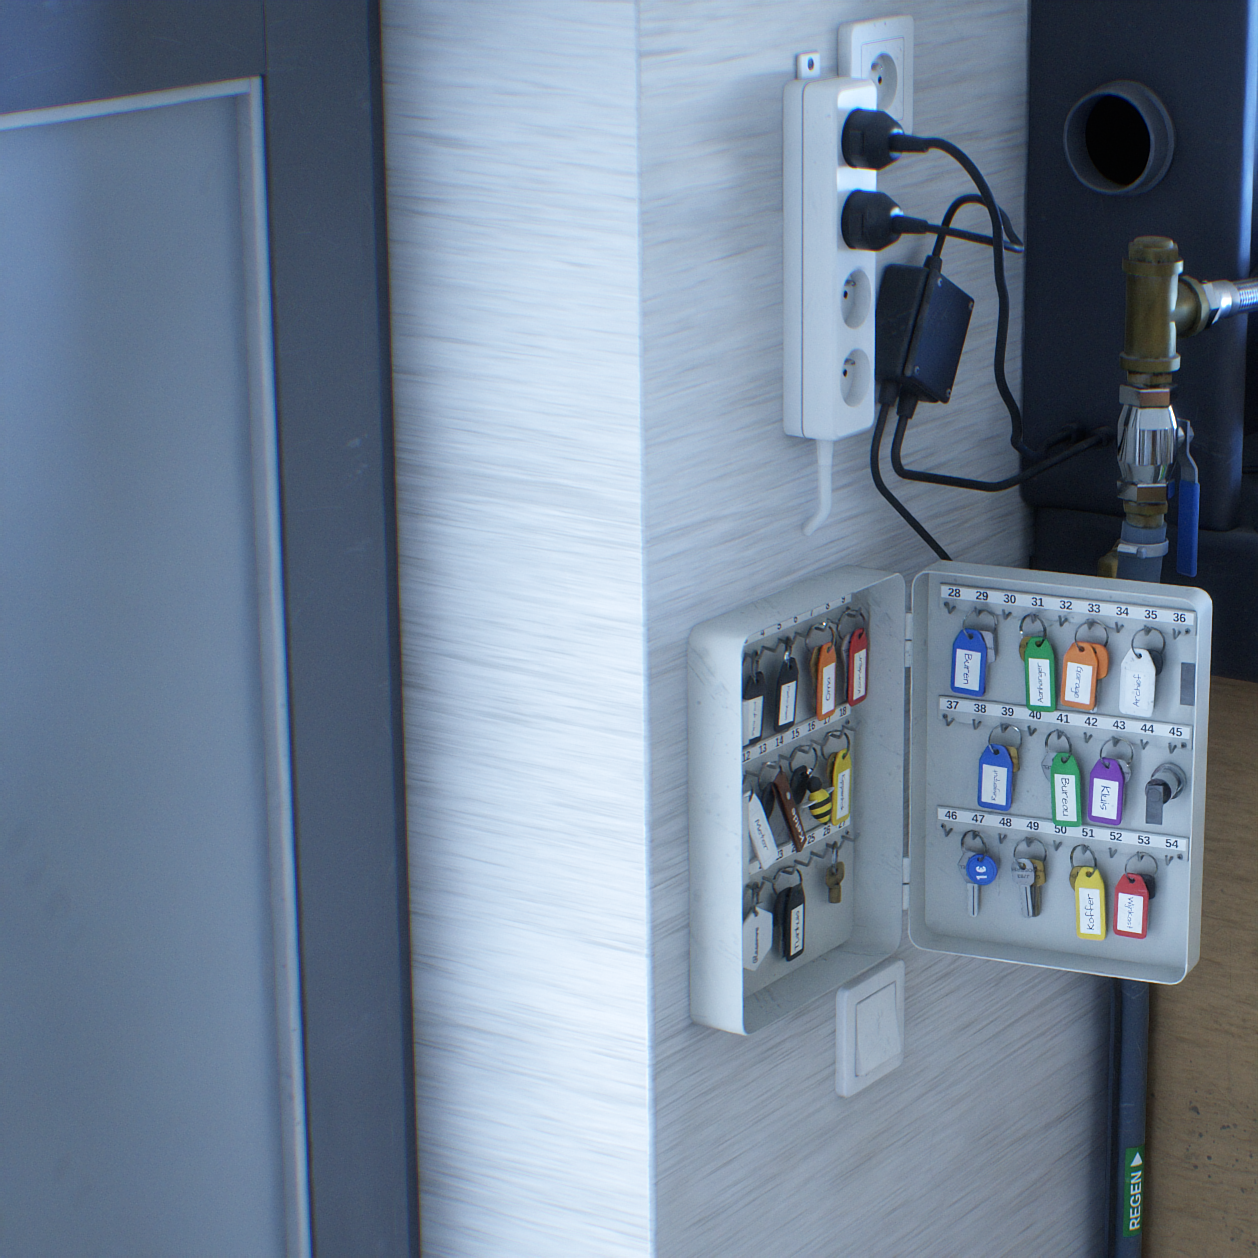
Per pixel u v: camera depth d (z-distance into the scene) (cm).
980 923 270.8
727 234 241.7
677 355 238.9
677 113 234.4
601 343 236.8
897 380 258.4
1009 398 255.4
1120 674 261.9
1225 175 267.7
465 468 244.5
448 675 249.8
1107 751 263.9
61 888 226.3
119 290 222.1
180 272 226.6
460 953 255.6
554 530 242.4
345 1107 252.2
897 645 262.8
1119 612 260.2
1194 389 273.2
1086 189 273.1
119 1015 232.9
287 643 239.1
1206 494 275.0
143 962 234.1
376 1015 253.6
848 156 245.1
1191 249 270.4
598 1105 253.4
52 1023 227.6
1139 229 271.9
